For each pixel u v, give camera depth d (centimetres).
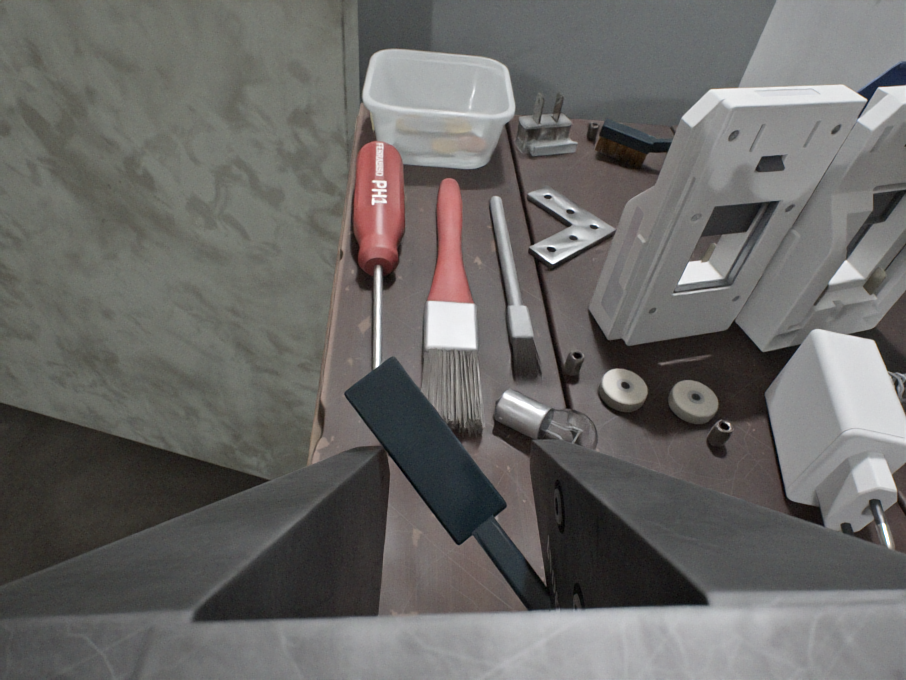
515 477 25.0
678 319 30.5
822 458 23.2
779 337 32.4
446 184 38.5
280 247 70.1
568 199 39.4
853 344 25.1
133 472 112.0
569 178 42.0
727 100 22.0
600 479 8.0
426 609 21.0
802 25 72.6
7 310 94.6
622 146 43.4
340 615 8.0
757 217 27.4
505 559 11.5
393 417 12.0
